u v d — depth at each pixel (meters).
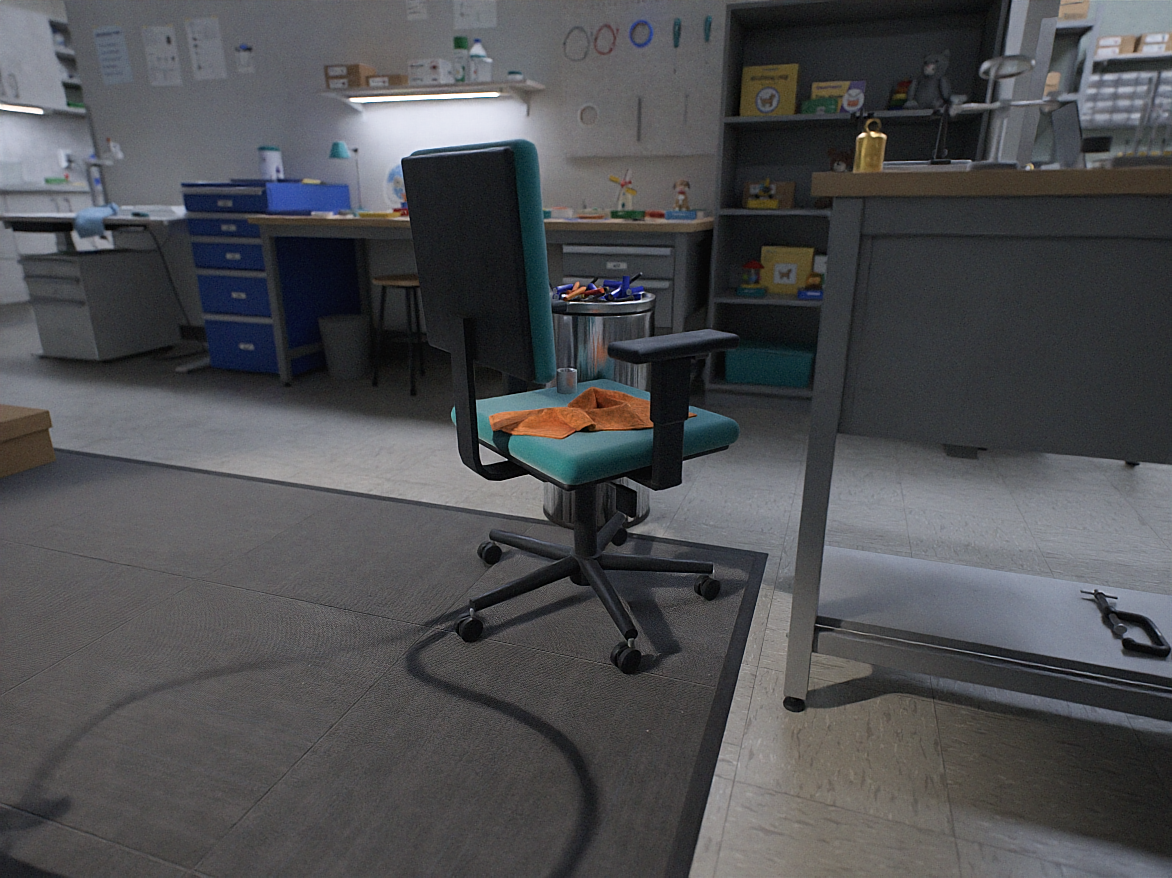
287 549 1.875
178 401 3.215
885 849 1.021
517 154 1.075
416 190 1.339
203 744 1.213
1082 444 1.044
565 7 3.213
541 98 3.387
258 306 3.526
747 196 3.062
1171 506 2.145
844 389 1.128
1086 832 1.052
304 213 3.221
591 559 1.594
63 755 1.192
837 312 1.066
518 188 1.093
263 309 3.521
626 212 3.004
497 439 1.427
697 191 3.282
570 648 1.465
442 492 2.234
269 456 2.542
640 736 1.228
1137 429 1.017
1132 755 1.196
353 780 1.137
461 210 1.220
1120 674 1.119
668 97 3.184
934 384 1.084
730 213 2.887
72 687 1.355
